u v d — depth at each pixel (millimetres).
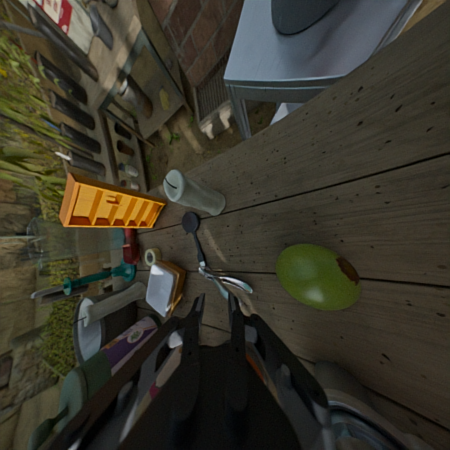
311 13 290
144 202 290
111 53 927
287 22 309
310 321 177
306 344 181
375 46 259
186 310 298
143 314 388
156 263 293
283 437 55
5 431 4370
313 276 109
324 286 105
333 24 285
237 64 377
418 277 136
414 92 137
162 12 770
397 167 142
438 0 648
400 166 140
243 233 220
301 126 175
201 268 248
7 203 4527
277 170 189
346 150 155
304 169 173
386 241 143
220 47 879
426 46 137
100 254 2496
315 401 64
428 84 135
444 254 131
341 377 157
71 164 1169
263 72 344
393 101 142
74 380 239
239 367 67
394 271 142
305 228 175
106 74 983
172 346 99
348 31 275
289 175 182
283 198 191
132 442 54
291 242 183
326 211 163
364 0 269
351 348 161
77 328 405
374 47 260
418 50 138
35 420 3846
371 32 262
